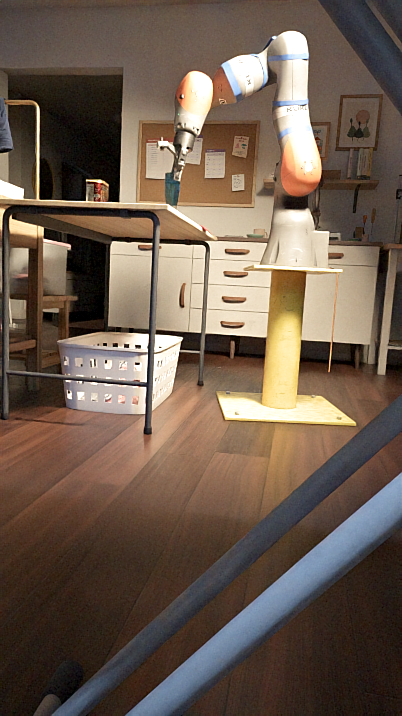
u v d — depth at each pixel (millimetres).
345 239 3842
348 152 3771
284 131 1997
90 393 1964
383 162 3738
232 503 1202
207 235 2303
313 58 3741
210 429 1818
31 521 1062
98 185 1732
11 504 1136
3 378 1784
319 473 423
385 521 289
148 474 1355
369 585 899
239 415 1988
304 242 2035
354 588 887
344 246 3407
